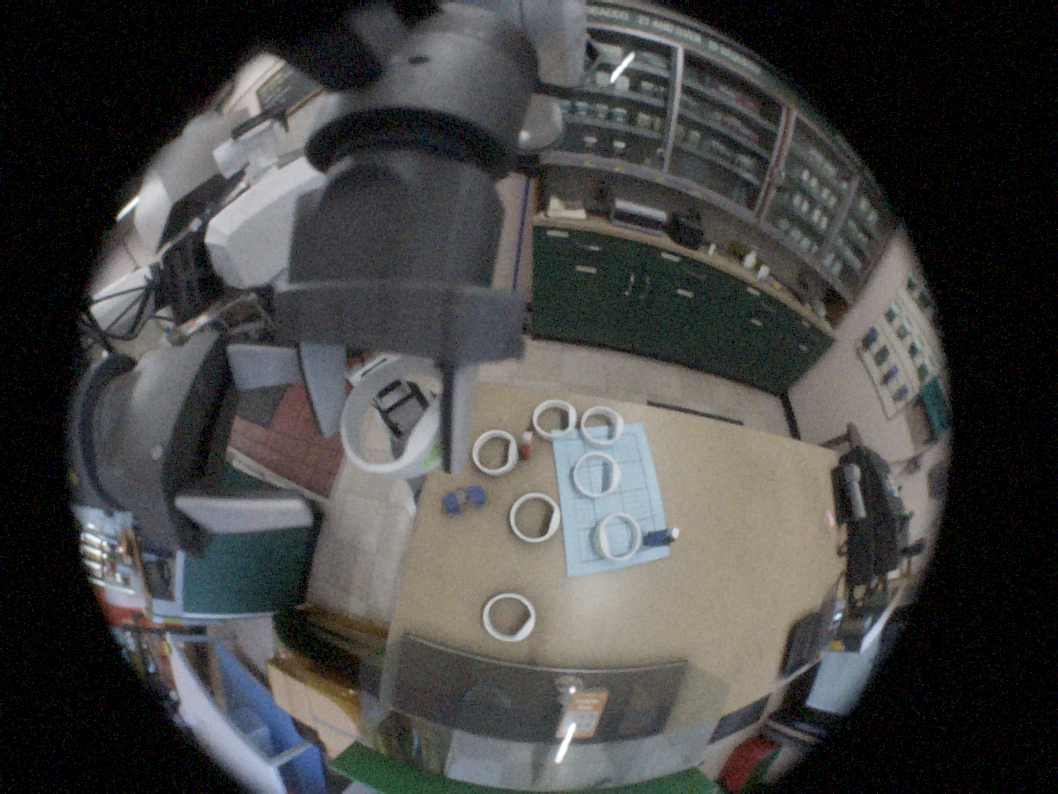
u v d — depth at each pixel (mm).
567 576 327
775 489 337
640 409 443
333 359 112
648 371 1606
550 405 447
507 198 1109
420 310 67
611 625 284
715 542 318
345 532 1216
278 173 128
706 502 352
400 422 762
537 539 335
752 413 1404
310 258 61
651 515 353
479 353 76
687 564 310
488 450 424
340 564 1128
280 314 70
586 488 383
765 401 1444
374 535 1212
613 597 304
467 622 301
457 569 340
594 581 319
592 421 438
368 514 1266
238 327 1448
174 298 114
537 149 176
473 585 328
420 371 151
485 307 69
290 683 355
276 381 112
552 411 451
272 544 828
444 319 68
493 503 384
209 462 64
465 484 400
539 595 317
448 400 95
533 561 341
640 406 446
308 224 54
